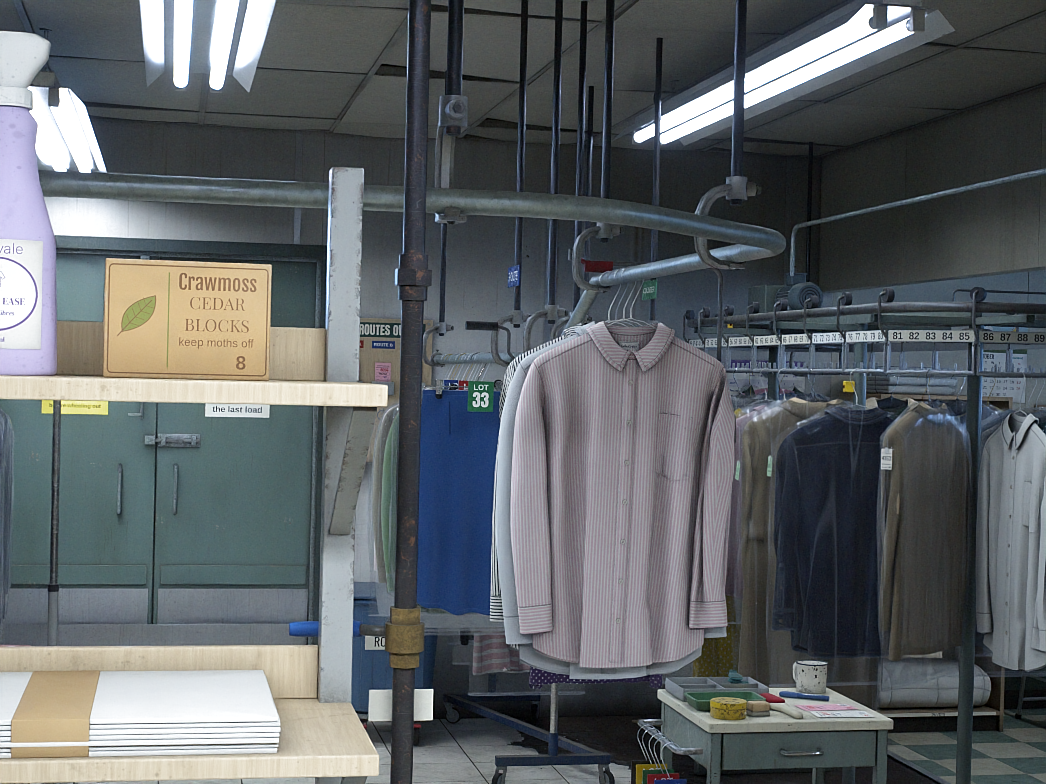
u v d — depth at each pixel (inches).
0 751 52.96
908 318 213.04
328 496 63.08
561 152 329.31
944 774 289.73
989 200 269.43
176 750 54.00
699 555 152.18
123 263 56.71
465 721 324.43
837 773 288.78
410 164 63.54
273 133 318.29
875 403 273.39
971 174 275.72
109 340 56.65
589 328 150.00
